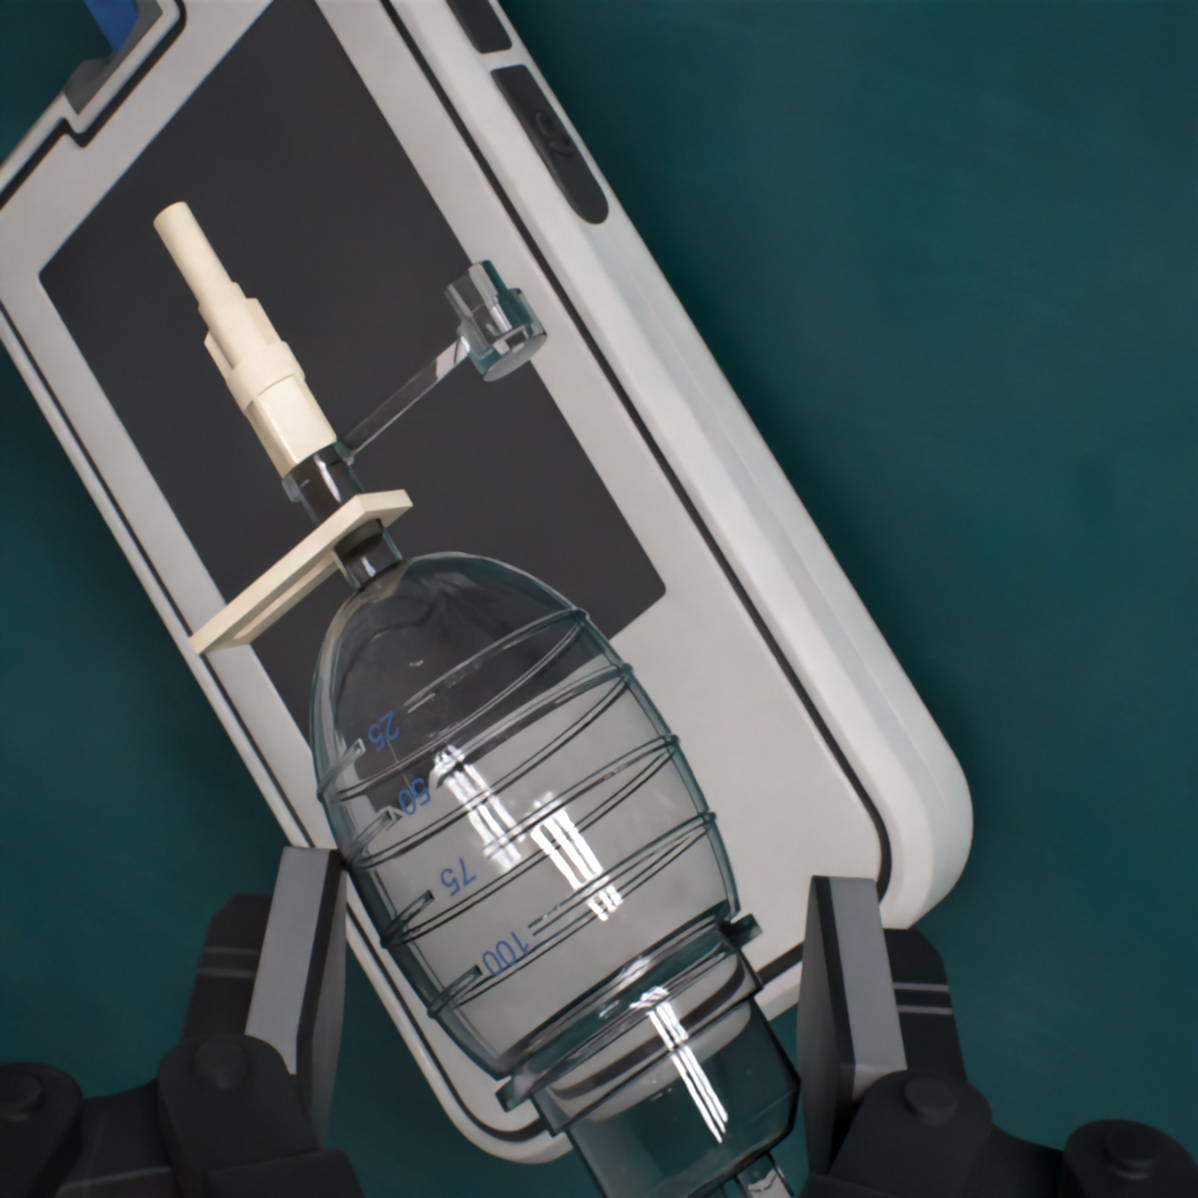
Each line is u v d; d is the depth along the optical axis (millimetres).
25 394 510
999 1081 426
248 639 299
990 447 401
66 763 527
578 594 418
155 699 510
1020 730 410
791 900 408
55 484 511
